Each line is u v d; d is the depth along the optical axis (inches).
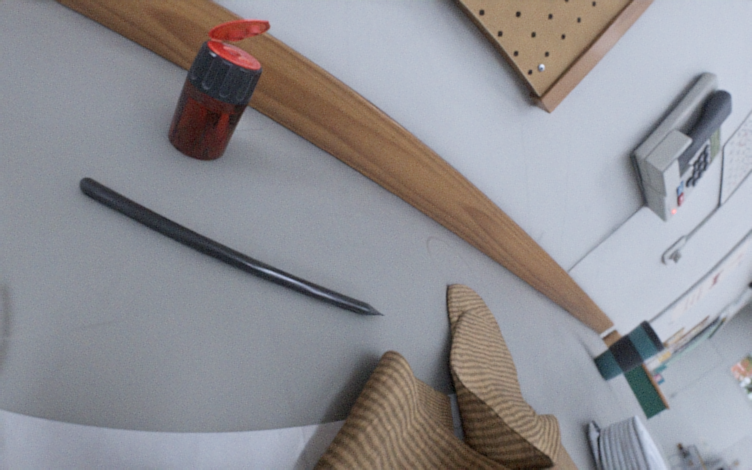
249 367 3.70
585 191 14.96
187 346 3.27
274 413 3.43
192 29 7.34
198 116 5.13
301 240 6.57
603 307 27.13
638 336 16.37
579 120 11.84
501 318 11.37
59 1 5.02
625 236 18.70
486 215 14.42
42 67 3.63
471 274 12.55
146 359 2.74
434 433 4.46
